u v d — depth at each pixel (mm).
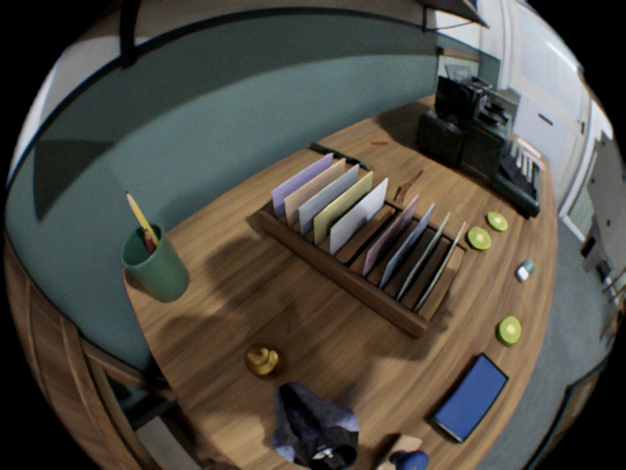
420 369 254
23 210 113
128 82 215
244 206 434
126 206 335
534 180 423
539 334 248
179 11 183
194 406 224
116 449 117
